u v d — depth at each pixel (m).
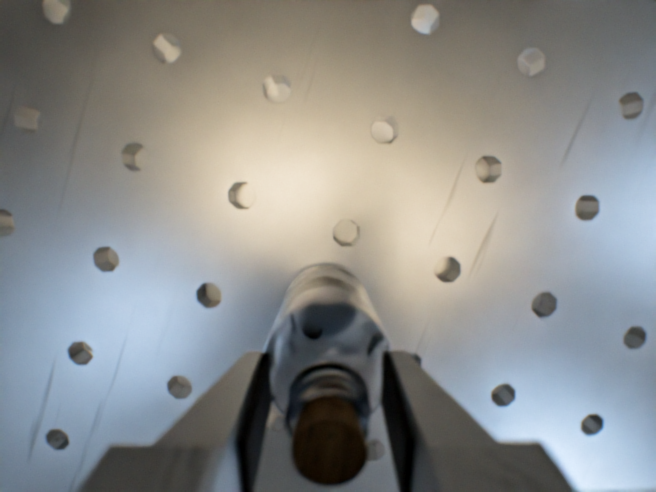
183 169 0.161
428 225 0.165
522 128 0.160
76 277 0.167
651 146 0.161
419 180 0.162
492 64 0.156
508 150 0.161
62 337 0.171
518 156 0.161
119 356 0.172
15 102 0.156
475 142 0.160
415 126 0.159
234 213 0.164
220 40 0.154
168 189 0.162
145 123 0.158
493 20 0.154
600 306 0.171
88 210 0.163
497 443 0.057
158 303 0.169
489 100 0.158
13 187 0.161
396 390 0.083
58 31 0.153
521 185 0.163
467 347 0.173
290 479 0.181
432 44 0.155
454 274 0.173
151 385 0.174
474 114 0.159
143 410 0.176
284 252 0.166
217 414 0.071
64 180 0.161
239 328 0.171
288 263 0.167
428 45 0.155
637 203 0.165
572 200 0.164
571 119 0.159
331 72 0.156
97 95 0.156
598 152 0.161
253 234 0.165
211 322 0.170
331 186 0.162
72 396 0.175
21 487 0.181
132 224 0.164
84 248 0.165
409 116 0.159
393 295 0.169
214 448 0.056
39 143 0.159
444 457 0.054
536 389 0.176
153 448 0.056
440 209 0.164
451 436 0.064
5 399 0.175
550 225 0.166
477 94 0.158
